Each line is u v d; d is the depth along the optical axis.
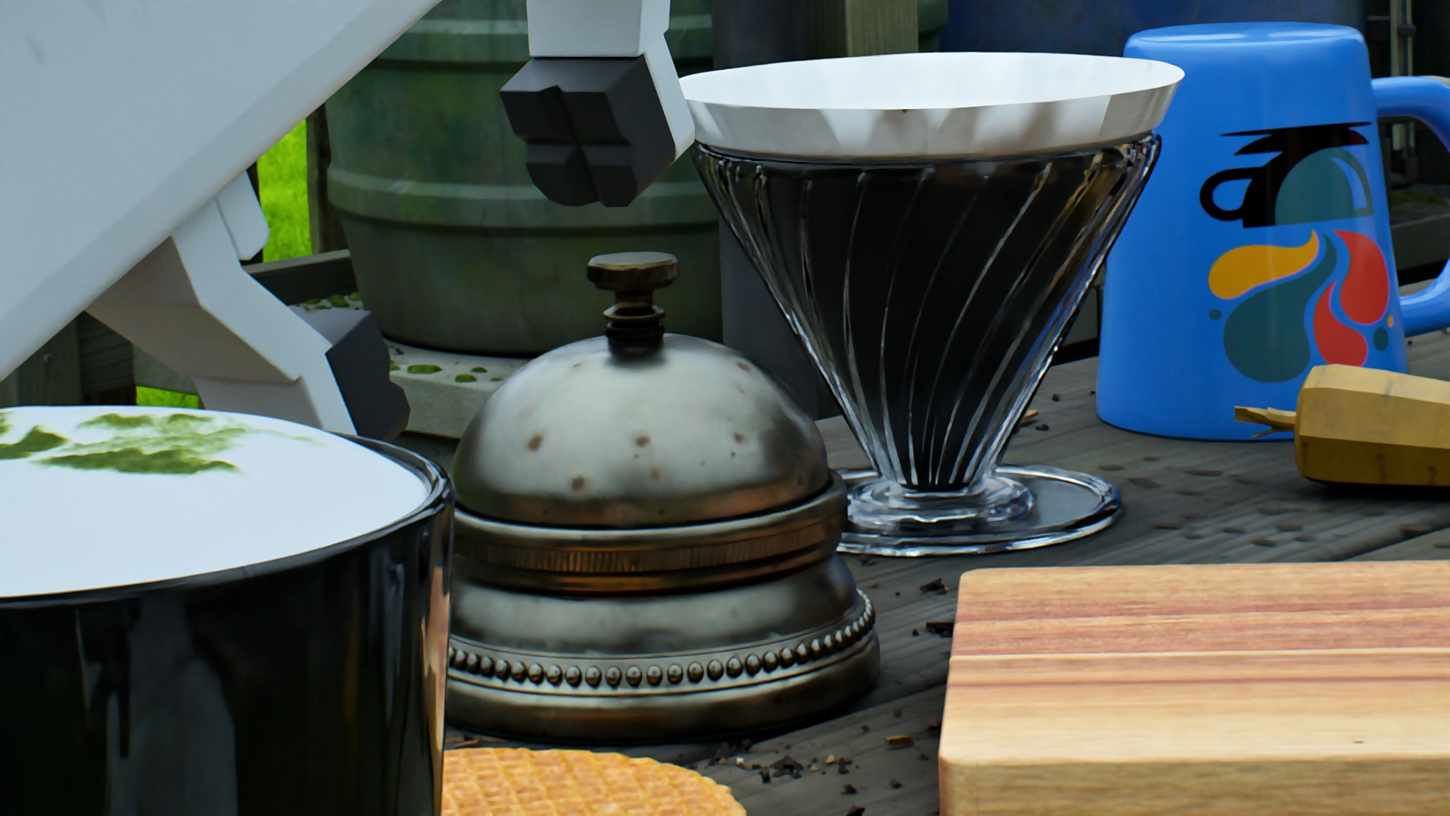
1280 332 1.071
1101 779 0.687
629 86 0.500
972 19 3.704
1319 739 0.694
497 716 0.790
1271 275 1.071
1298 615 0.786
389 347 3.371
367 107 3.334
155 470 0.341
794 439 0.810
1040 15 3.681
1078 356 3.645
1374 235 1.088
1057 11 3.678
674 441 0.792
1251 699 0.723
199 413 0.366
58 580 0.321
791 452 0.806
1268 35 1.093
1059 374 1.185
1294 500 0.994
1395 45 3.868
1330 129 1.078
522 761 0.753
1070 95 1.024
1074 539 0.958
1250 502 0.994
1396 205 4.061
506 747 0.785
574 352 0.818
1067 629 0.781
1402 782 0.684
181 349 0.449
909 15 2.820
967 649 0.767
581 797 0.727
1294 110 1.073
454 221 3.272
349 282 3.840
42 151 0.403
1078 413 1.121
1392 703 0.717
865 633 0.816
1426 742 0.690
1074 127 0.928
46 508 0.330
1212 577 0.821
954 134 0.918
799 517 0.800
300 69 0.435
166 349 0.451
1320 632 0.772
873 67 1.041
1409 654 0.752
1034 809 0.689
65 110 0.406
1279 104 1.072
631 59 0.502
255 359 0.444
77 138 0.407
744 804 0.740
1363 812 0.685
